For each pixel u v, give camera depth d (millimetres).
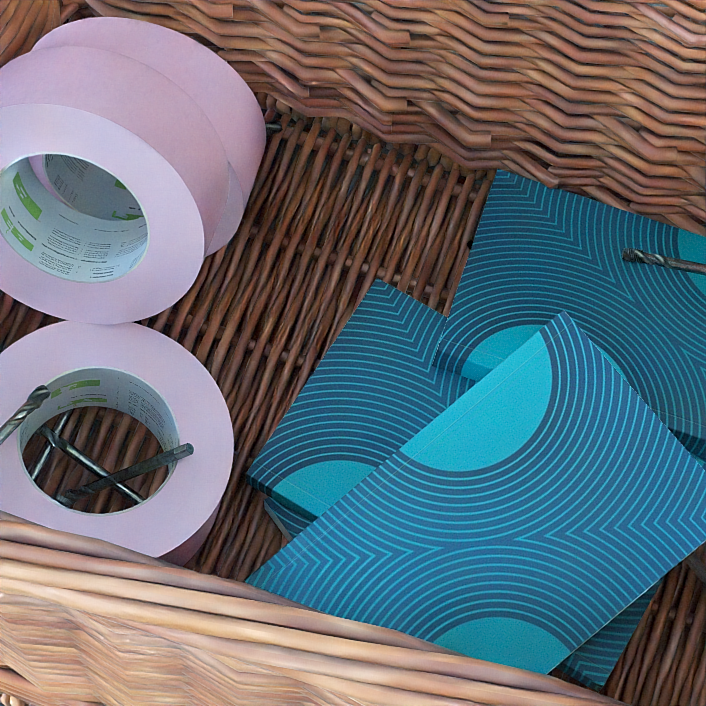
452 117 941
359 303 958
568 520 838
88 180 931
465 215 991
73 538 595
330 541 856
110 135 797
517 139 948
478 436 851
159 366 880
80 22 874
